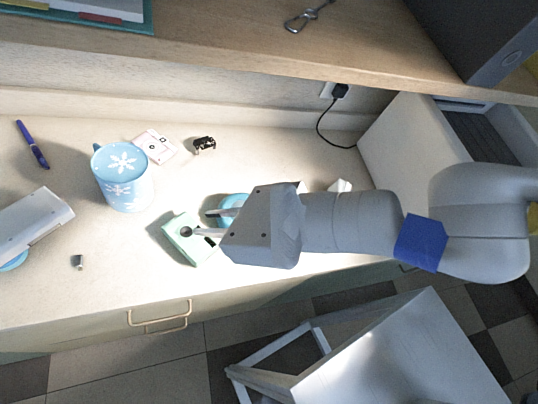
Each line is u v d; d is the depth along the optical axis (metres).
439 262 0.223
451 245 0.222
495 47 0.405
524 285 2.036
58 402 1.046
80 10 0.251
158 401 1.137
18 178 0.545
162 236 0.577
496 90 0.479
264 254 0.311
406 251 0.237
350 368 0.570
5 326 0.434
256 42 0.323
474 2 0.427
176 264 0.558
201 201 0.643
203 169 0.687
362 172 0.862
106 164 0.491
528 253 0.209
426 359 0.631
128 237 0.555
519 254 0.204
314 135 0.876
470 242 0.212
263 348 1.235
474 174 0.215
